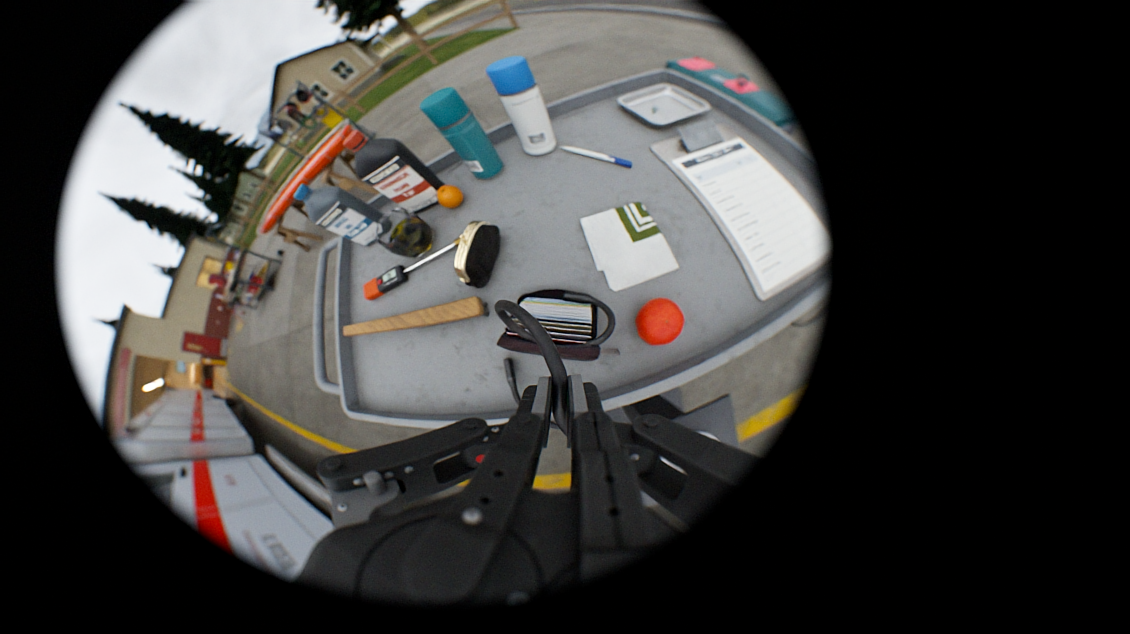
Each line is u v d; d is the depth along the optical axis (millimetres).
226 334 6533
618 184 255
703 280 152
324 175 1746
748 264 110
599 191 271
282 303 2815
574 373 212
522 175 359
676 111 201
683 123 194
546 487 552
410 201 422
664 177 211
